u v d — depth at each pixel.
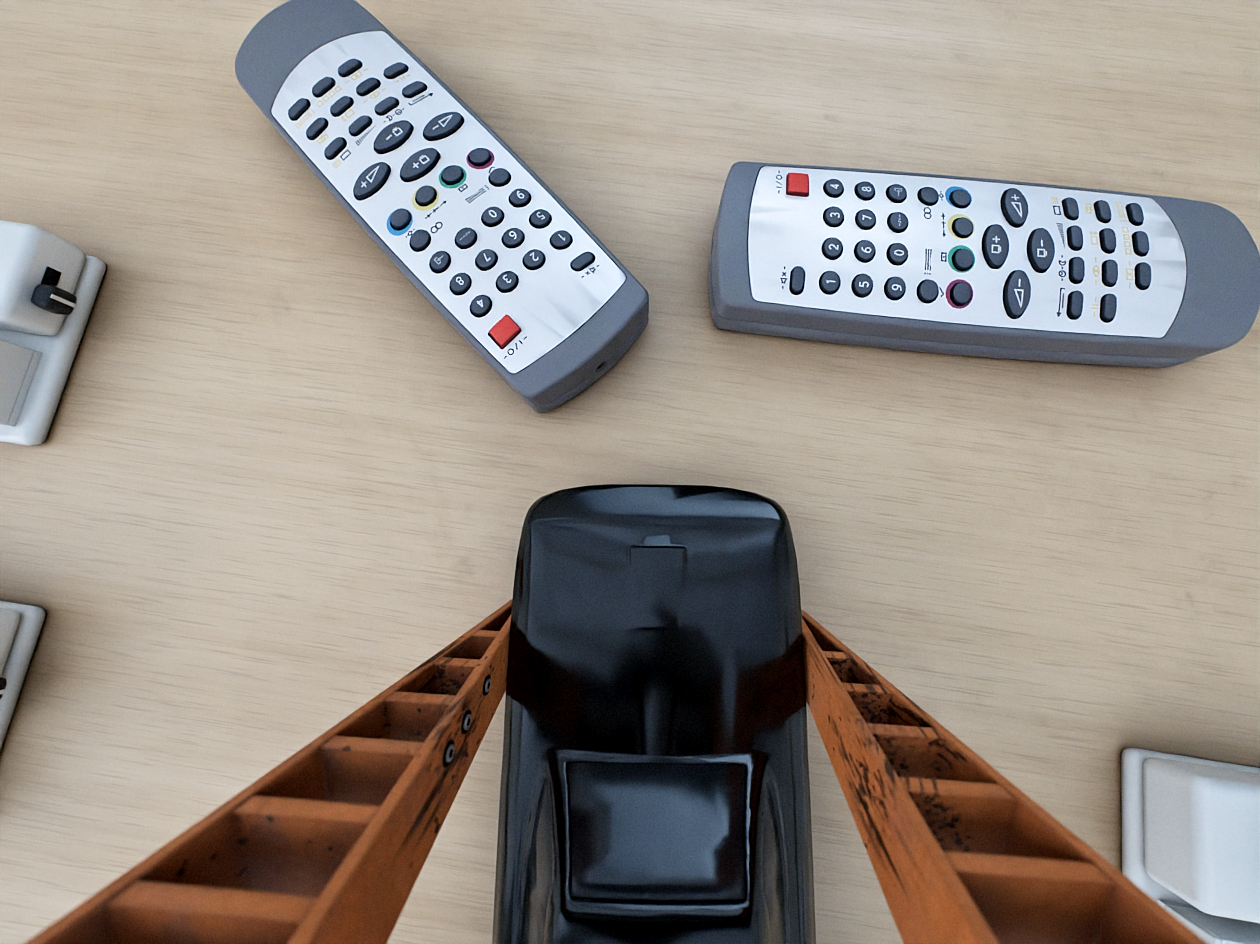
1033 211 0.145
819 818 0.138
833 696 0.097
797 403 0.158
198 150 0.174
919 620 0.147
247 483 0.154
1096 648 0.145
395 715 0.090
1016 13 0.182
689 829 0.095
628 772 0.103
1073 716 0.142
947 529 0.151
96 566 0.150
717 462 0.155
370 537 0.152
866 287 0.141
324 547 0.151
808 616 0.128
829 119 0.175
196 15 0.183
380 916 0.064
